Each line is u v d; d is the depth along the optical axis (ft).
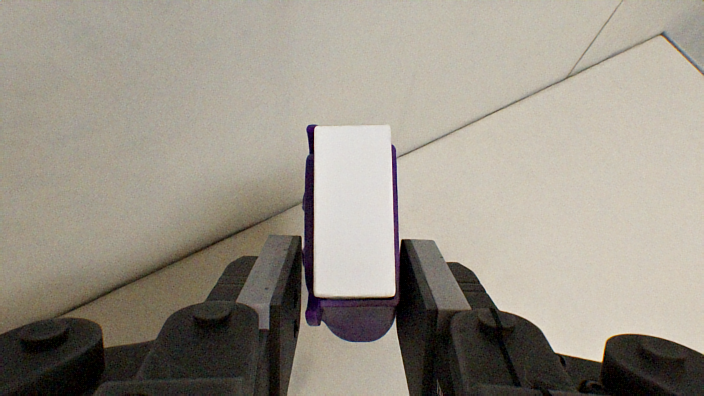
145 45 0.330
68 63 0.312
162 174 0.460
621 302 0.635
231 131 0.459
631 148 0.738
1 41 0.279
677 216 0.695
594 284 0.643
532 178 0.704
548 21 0.604
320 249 0.263
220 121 0.438
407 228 0.657
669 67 0.812
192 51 0.355
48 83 0.317
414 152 0.709
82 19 0.293
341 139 0.275
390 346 0.590
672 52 0.827
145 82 0.357
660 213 0.695
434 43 0.512
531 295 0.630
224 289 0.287
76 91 0.333
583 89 0.780
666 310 0.635
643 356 0.198
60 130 0.354
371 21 0.430
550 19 0.602
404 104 0.591
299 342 0.584
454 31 0.513
